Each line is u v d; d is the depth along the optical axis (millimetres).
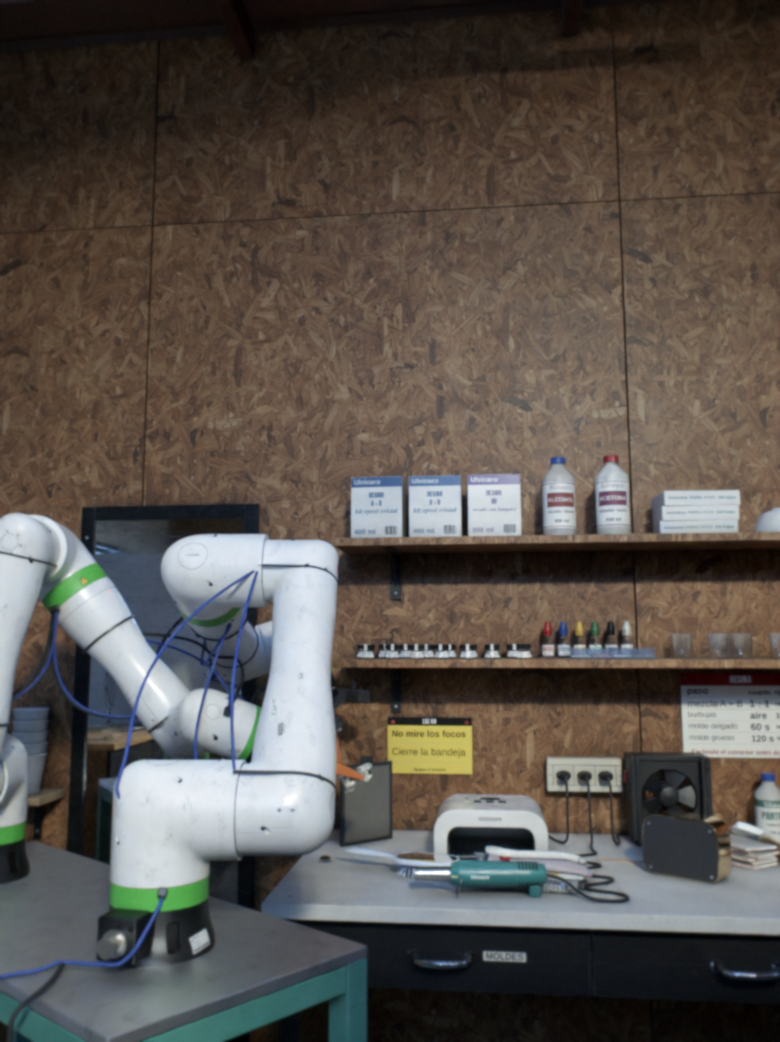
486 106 2340
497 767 2110
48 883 1582
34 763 2139
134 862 1206
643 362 2204
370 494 2096
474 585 2174
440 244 2302
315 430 2271
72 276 2402
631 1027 2002
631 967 1473
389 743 2140
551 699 2118
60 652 2264
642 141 2281
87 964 1144
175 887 1209
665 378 2192
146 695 1654
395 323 2287
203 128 2420
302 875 1701
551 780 2053
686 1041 1986
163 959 1181
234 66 2436
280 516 2250
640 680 2102
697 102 2280
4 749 1592
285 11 2362
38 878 1616
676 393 2184
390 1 2326
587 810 2075
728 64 2284
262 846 1225
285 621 1417
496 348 2249
